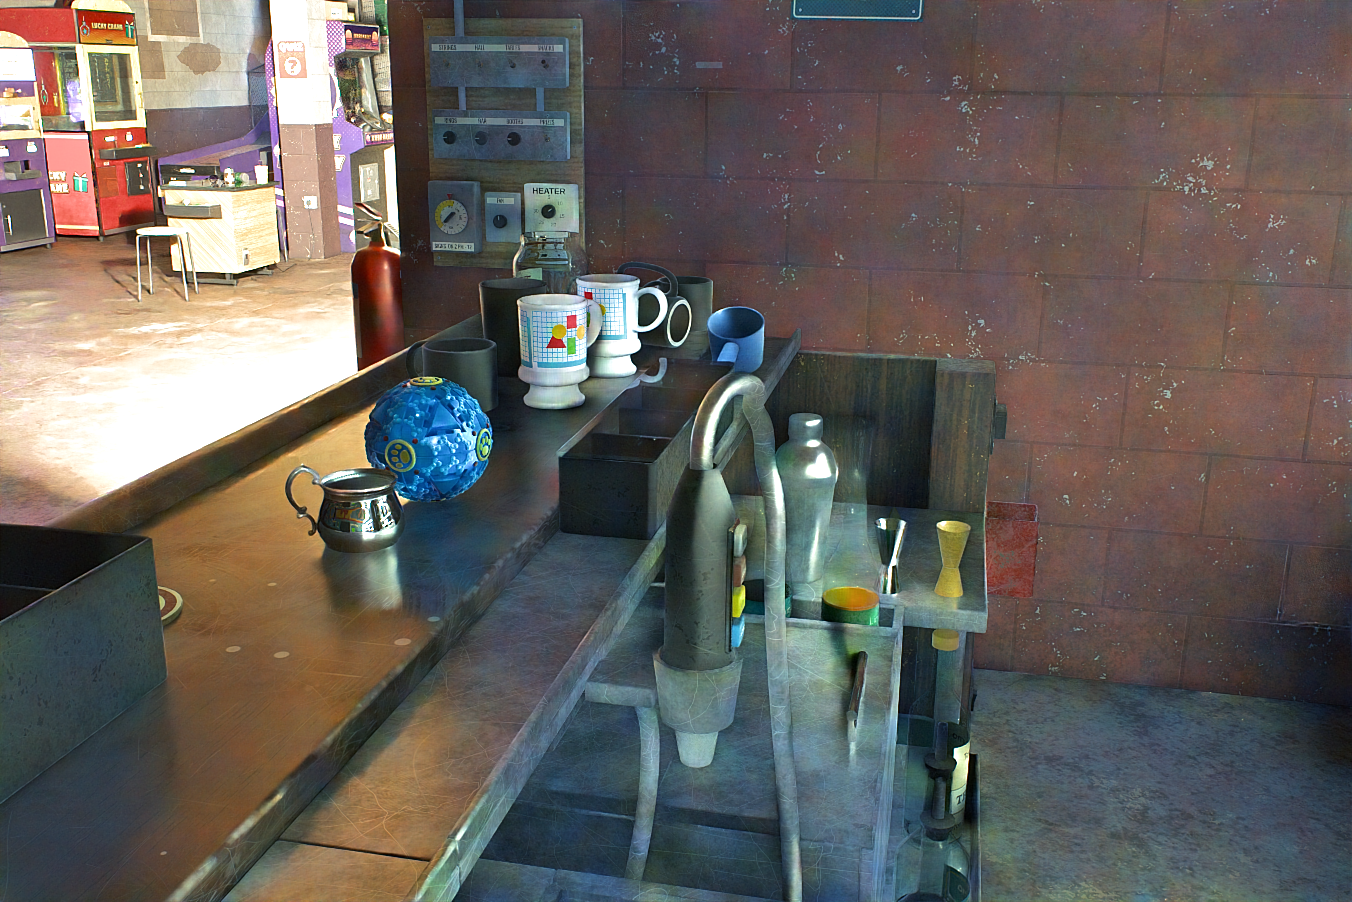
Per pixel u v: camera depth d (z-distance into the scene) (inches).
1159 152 112.66
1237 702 123.06
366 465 51.84
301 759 29.72
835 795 47.19
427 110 125.25
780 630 39.32
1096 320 117.71
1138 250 115.26
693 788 47.57
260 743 30.41
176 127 537.59
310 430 56.62
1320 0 106.80
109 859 25.92
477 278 129.66
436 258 129.27
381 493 42.31
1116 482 121.36
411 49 124.65
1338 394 114.94
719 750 50.25
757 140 119.88
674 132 121.34
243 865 27.12
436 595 39.06
